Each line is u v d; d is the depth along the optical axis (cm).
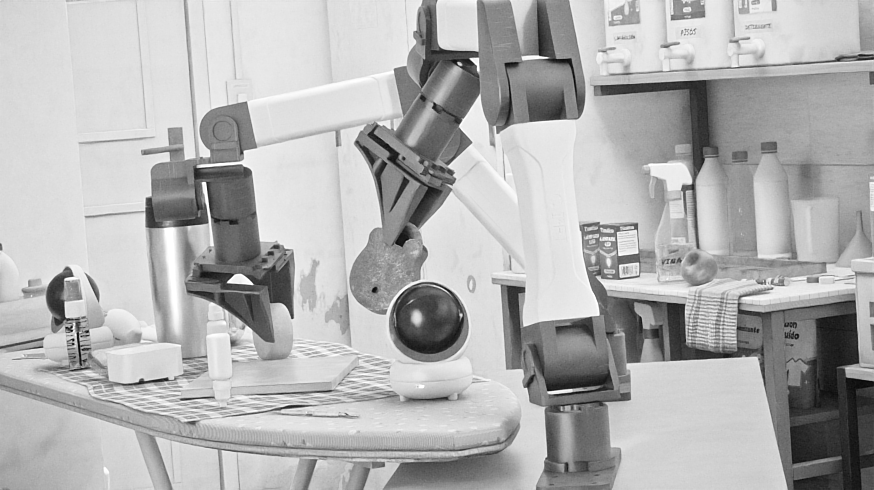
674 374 285.8
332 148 594.4
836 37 457.5
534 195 220.1
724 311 428.2
